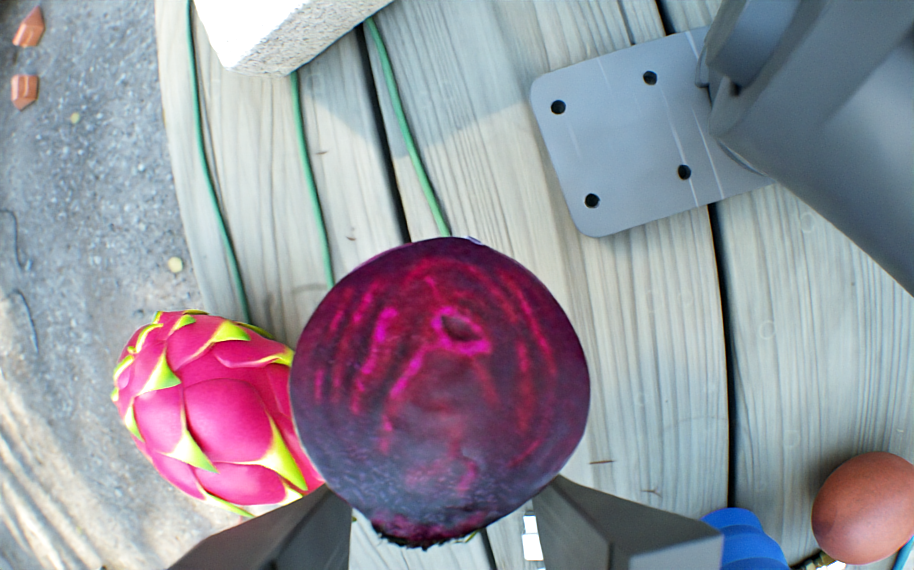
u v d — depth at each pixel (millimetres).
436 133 216
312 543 104
